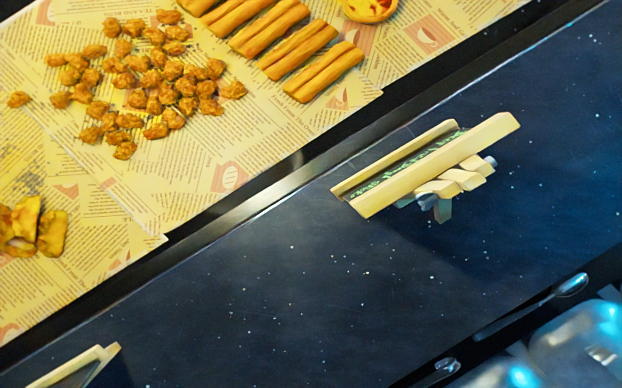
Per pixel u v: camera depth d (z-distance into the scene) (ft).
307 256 1.752
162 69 2.063
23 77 2.077
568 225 1.733
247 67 2.052
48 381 1.554
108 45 2.076
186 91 1.981
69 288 2.017
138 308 1.757
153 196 2.030
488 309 1.723
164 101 2.002
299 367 1.728
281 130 2.032
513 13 2.036
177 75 2.033
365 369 1.722
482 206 1.745
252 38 1.985
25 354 2.004
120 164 2.042
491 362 1.969
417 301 1.731
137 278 2.011
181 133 2.043
